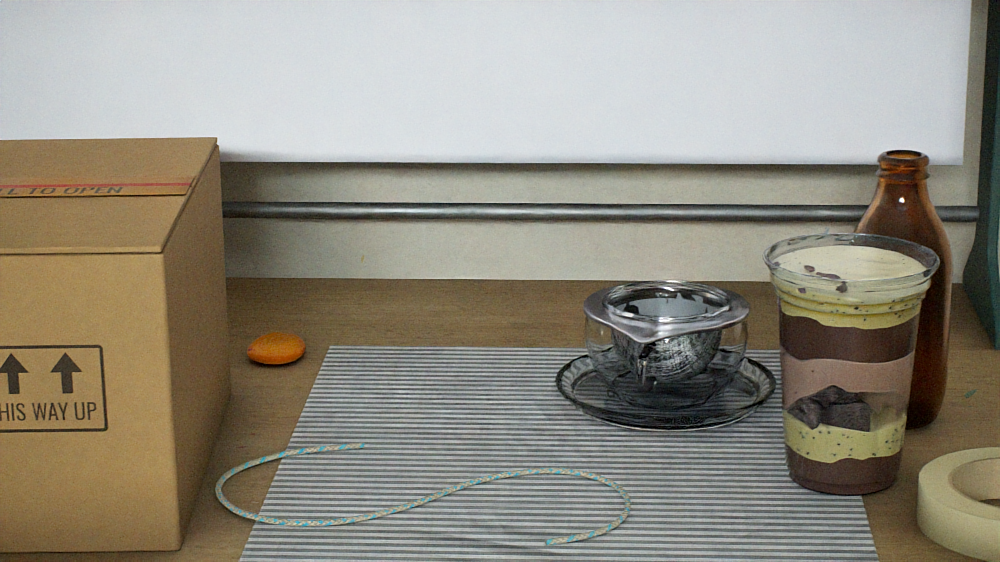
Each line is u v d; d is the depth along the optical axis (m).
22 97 1.448
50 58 1.439
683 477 1.230
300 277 1.651
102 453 1.123
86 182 1.216
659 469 1.242
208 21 1.425
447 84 1.428
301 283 1.613
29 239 1.105
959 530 1.124
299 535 1.156
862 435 1.185
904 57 1.404
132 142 1.316
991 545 1.114
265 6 1.420
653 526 1.163
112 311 1.100
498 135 1.436
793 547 1.134
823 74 1.411
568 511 1.184
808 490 1.209
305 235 1.641
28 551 1.138
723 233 1.621
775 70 1.412
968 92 1.578
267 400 1.365
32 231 1.120
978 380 1.388
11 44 1.438
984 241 1.491
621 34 1.411
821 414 1.186
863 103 1.414
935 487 1.152
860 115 1.417
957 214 1.513
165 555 1.135
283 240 1.643
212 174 1.294
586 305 1.336
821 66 1.409
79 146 1.308
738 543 1.140
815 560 1.117
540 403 1.351
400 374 1.407
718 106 1.421
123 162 1.266
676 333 1.281
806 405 1.190
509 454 1.267
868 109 1.415
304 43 1.426
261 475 1.243
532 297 1.573
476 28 1.416
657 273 1.633
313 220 1.637
